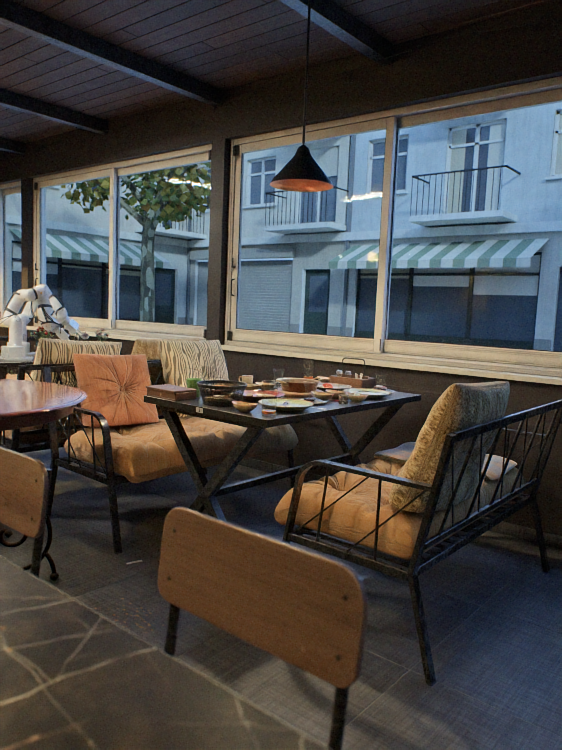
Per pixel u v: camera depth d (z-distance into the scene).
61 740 0.584
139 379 3.435
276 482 4.130
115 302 5.577
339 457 3.345
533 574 2.816
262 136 4.310
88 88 4.517
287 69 4.000
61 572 2.631
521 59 3.124
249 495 3.819
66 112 5.007
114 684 0.673
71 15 3.369
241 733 0.604
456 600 2.526
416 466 2.025
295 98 4.036
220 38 3.579
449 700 1.867
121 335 5.358
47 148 5.944
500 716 1.803
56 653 0.728
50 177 6.050
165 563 1.036
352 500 2.216
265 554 0.903
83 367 3.253
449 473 2.035
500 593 2.607
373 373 3.782
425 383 3.565
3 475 1.362
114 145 5.279
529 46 3.096
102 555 2.825
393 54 3.563
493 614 2.420
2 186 6.659
